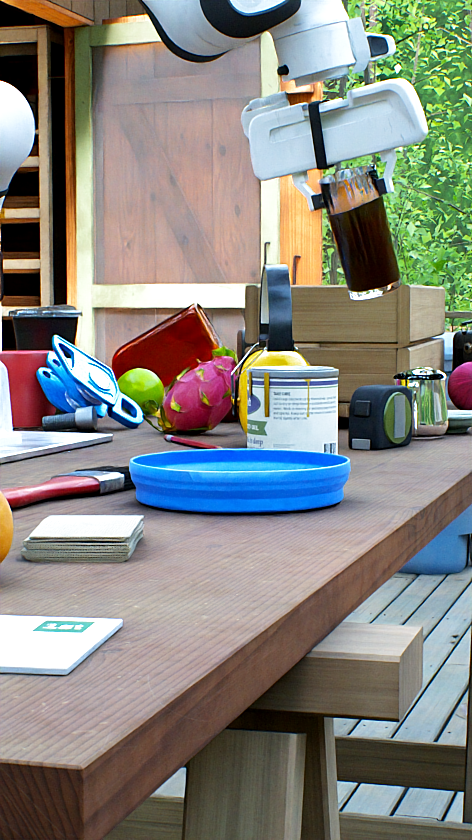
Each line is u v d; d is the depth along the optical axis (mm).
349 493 1329
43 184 6362
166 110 6012
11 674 693
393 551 1124
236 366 1883
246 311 1983
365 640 916
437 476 1455
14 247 6895
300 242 5855
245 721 971
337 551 1027
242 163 5890
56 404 1939
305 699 891
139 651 737
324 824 982
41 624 779
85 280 6212
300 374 1431
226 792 890
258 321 1981
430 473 1479
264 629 790
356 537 1086
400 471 1497
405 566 5349
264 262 5815
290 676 892
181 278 6099
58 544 987
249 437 1465
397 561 1140
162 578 929
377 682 879
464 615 4649
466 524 5344
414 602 4848
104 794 579
